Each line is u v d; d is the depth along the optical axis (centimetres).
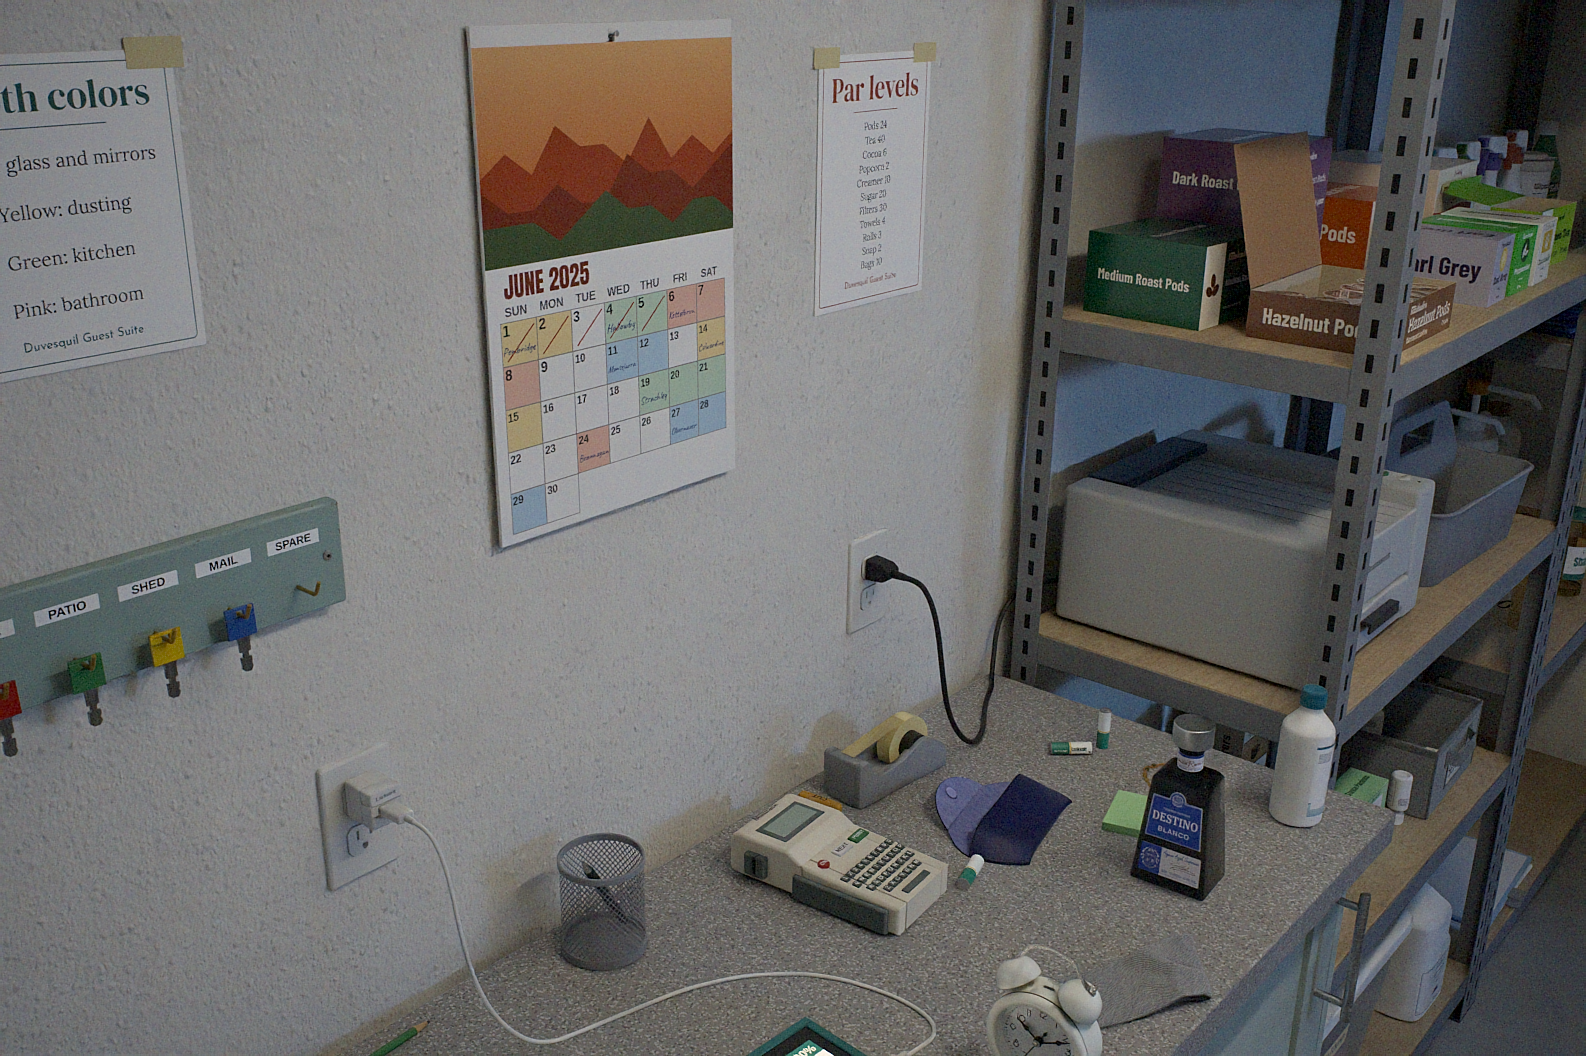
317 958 130.4
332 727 125.9
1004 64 177.2
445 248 123.3
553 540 140.0
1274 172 183.4
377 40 114.1
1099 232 188.2
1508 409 324.1
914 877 151.9
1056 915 152.0
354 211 116.1
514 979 141.5
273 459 115.8
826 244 159.8
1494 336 192.9
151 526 109.4
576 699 147.3
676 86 137.3
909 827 167.0
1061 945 147.4
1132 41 198.0
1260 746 244.2
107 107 100.0
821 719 180.1
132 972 116.9
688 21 136.7
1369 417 167.0
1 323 98.1
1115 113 199.0
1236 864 161.0
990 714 192.2
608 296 136.8
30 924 109.5
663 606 153.8
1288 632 185.9
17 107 95.7
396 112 116.8
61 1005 112.9
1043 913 152.3
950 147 172.9
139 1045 118.9
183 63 103.1
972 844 161.7
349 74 113.0
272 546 115.5
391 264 119.7
